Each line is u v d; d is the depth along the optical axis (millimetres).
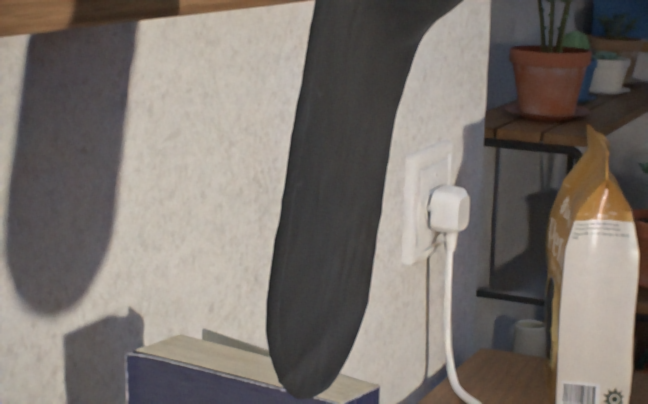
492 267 3124
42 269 627
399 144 1019
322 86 485
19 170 604
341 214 508
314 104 482
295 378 499
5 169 595
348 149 508
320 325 507
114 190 675
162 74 704
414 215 1040
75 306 655
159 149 709
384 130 533
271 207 835
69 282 648
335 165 500
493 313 3172
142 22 681
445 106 1102
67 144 635
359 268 529
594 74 3124
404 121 1023
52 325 640
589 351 1025
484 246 3052
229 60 767
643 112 2980
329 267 506
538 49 2827
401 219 1040
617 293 1011
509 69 3077
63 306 646
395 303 1048
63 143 632
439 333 1150
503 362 1169
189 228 747
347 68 502
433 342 1139
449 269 1077
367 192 527
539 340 3011
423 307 1107
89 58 643
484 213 3025
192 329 762
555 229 1101
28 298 620
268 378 584
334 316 515
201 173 752
